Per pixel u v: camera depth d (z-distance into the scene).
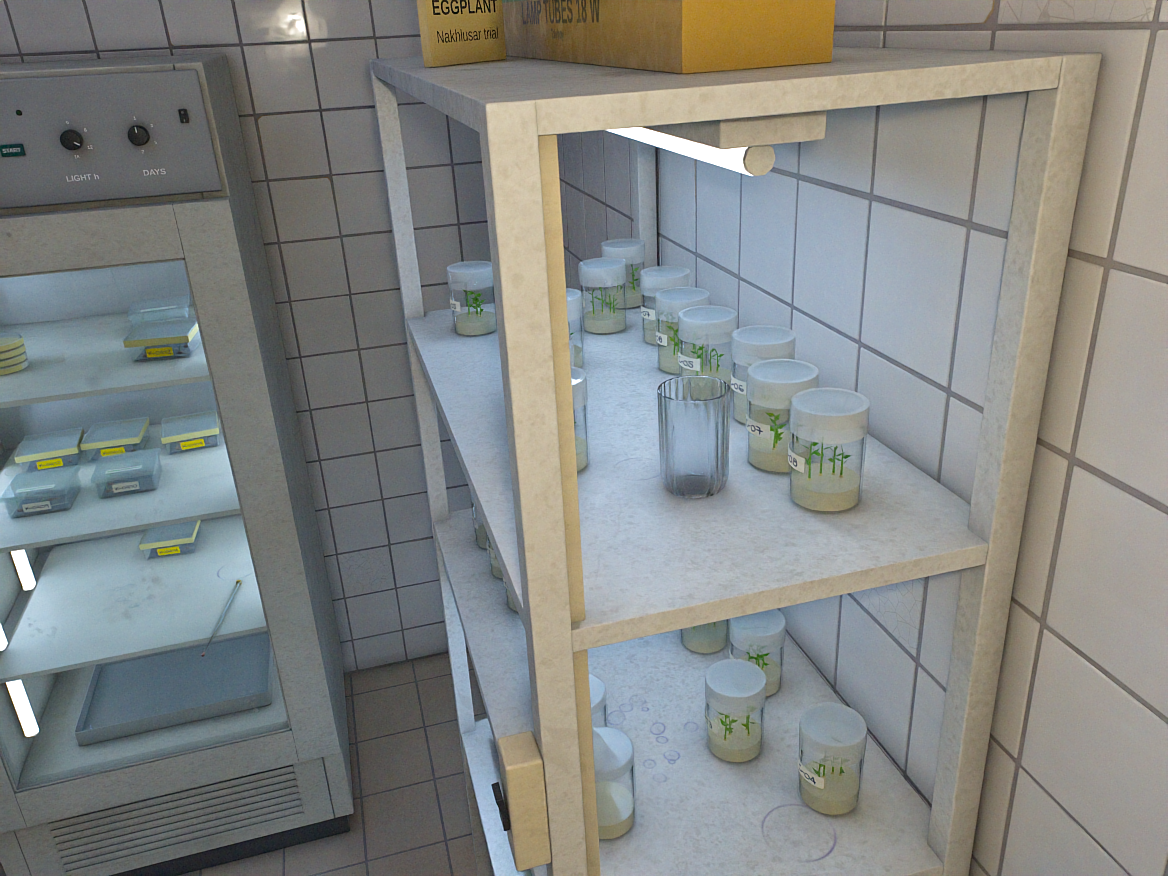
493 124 0.539
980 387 0.808
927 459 0.899
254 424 1.773
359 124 2.288
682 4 0.658
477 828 1.892
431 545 2.784
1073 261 0.687
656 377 1.166
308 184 2.308
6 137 1.521
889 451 0.942
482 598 1.384
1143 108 0.611
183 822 2.119
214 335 1.692
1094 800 0.756
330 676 2.176
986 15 0.734
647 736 1.103
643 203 1.487
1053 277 0.687
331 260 2.392
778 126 0.649
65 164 1.557
